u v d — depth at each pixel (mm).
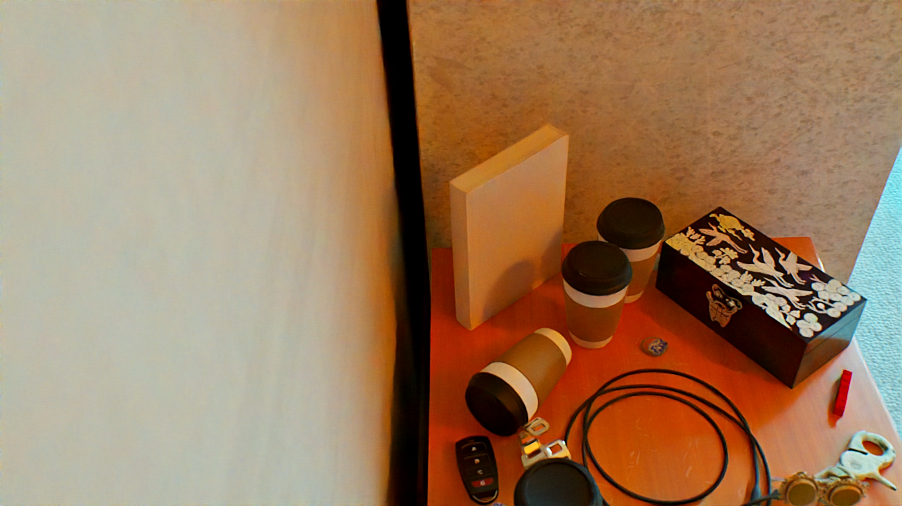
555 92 951
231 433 326
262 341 375
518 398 822
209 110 310
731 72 939
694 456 842
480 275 912
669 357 923
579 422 870
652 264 938
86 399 209
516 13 889
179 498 271
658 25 901
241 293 344
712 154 1011
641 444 851
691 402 883
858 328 1650
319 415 505
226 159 329
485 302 944
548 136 882
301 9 491
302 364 459
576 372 912
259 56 387
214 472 305
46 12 197
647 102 962
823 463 835
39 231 189
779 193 1051
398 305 1047
